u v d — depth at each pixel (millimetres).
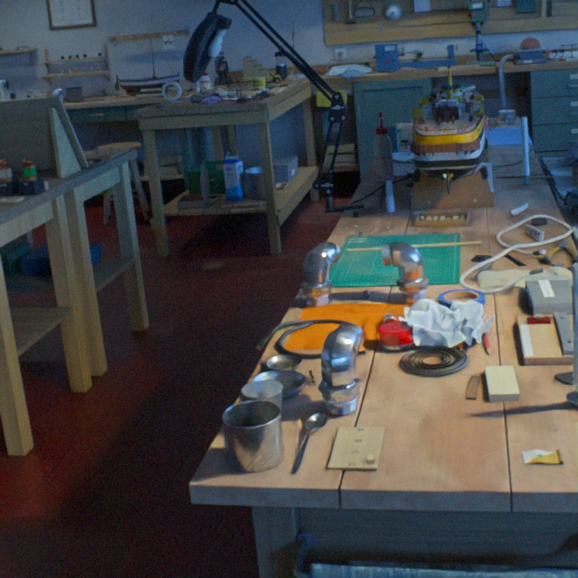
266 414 1076
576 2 5752
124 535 2188
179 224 5541
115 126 6548
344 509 1042
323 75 5936
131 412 2900
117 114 6004
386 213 2233
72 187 3009
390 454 1034
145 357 3376
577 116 5443
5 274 3481
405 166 2823
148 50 6376
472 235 1960
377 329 1440
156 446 2651
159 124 4628
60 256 2990
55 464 2581
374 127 5698
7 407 2618
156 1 6287
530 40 5569
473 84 6008
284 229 5196
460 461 1004
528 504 932
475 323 1374
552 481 943
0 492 2438
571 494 921
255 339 3476
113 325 3767
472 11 5549
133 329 3675
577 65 5377
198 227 5420
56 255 2992
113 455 2613
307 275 1561
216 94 4779
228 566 2030
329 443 1074
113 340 3586
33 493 2422
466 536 1021
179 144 6486
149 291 4208
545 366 1241
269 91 4862
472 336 1363
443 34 5954
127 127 6532
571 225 2040
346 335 1151
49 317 2932
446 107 2180
